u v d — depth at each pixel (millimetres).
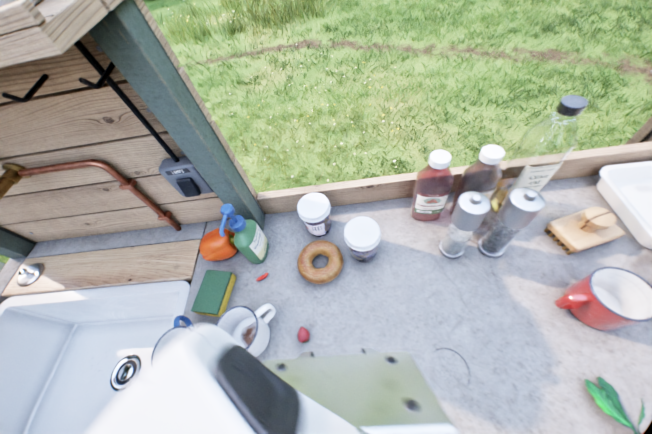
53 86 426
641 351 434
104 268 724
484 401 433
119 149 533
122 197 657
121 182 583
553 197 613
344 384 142
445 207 648
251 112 3197
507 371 450
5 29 215
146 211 708
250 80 3676
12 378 715
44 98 444
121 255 740
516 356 459
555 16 3260
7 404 696
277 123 3011
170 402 67
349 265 606
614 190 551
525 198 426
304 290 591
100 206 685
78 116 471
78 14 250
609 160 587
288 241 671
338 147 2581
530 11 3434
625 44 2684
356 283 580
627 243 531
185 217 735
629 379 418
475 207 436
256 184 2441
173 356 71
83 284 706
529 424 410
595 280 480
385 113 2764
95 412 722
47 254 791
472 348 476
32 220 730
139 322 846
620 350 440
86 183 613
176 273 675
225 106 3355
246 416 64
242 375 76
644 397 402
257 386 77
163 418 66
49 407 750
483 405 431
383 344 504
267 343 532
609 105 2299
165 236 751
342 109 2921
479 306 512
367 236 530
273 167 2624
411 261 586
